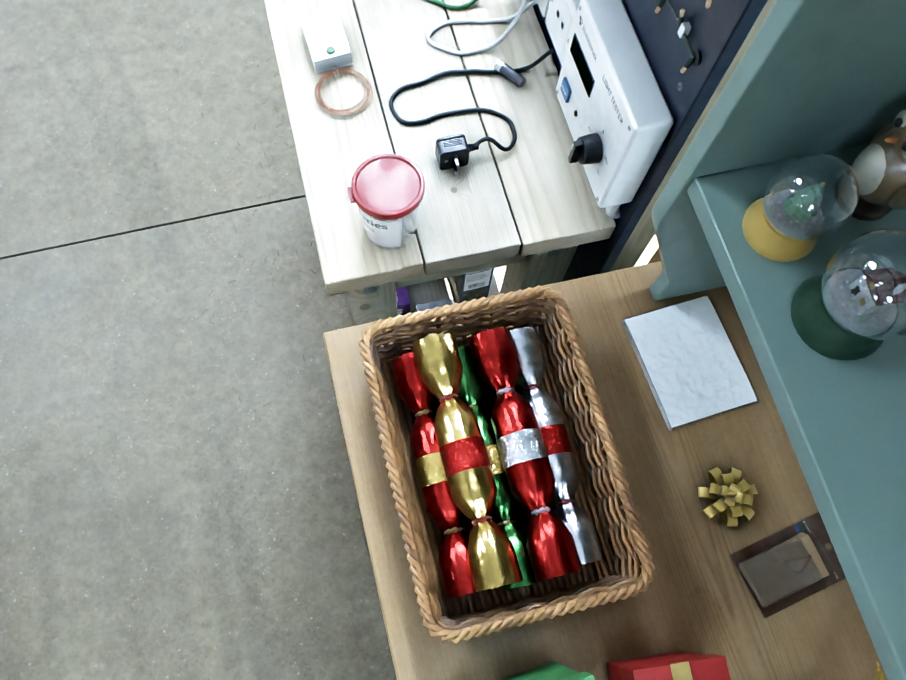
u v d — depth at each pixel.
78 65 1.985
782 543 0.742
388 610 0.718
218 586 1.545
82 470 1.621
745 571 0.728
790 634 0.716
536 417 0.727
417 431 0.726
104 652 1.498
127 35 2.022
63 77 1.972
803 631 0.717
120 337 1.726
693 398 0.789
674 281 0.781
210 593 1.540
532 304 0.763
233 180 1.872
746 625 0.718
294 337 1.733
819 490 0.488
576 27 0.745
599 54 0.704
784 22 0.409
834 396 0.502
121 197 1.851
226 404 1.676
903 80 0.494
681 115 0.658
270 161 1.892
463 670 0.701
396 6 0.968
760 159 0.556
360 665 1.499
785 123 0.512
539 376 0.754
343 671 1.495
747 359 0.810
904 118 0.477
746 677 0.703
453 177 0.881
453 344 0.718
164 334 1.730
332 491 1.615
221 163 1.888
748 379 0.799
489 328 0.791
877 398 0.502
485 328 0.783
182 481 1.617
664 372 0.798
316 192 0.871
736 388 0.794
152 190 1.859
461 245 0.851
